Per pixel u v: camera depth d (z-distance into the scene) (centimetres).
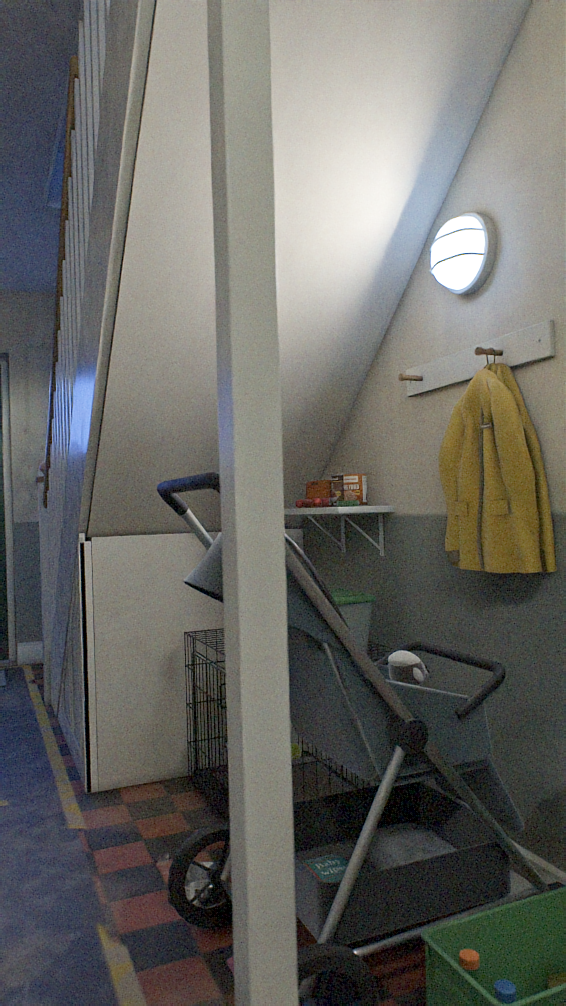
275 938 96.7
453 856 141.2
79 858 204.1
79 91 220.4
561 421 158.0
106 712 254.6
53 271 444.1
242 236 96.3
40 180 323.9
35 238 390.9
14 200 343.5
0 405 488.8
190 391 218.3
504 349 172.1
